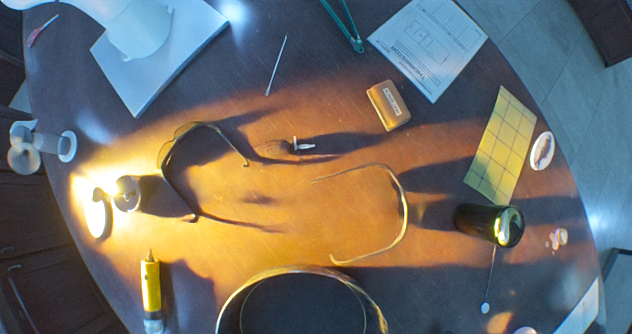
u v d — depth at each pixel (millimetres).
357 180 479
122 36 424
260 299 455
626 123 1296
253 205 480
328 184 480
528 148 470
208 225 479
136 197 449
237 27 523
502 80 490
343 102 496
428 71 495
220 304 460
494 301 435
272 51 513
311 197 478
